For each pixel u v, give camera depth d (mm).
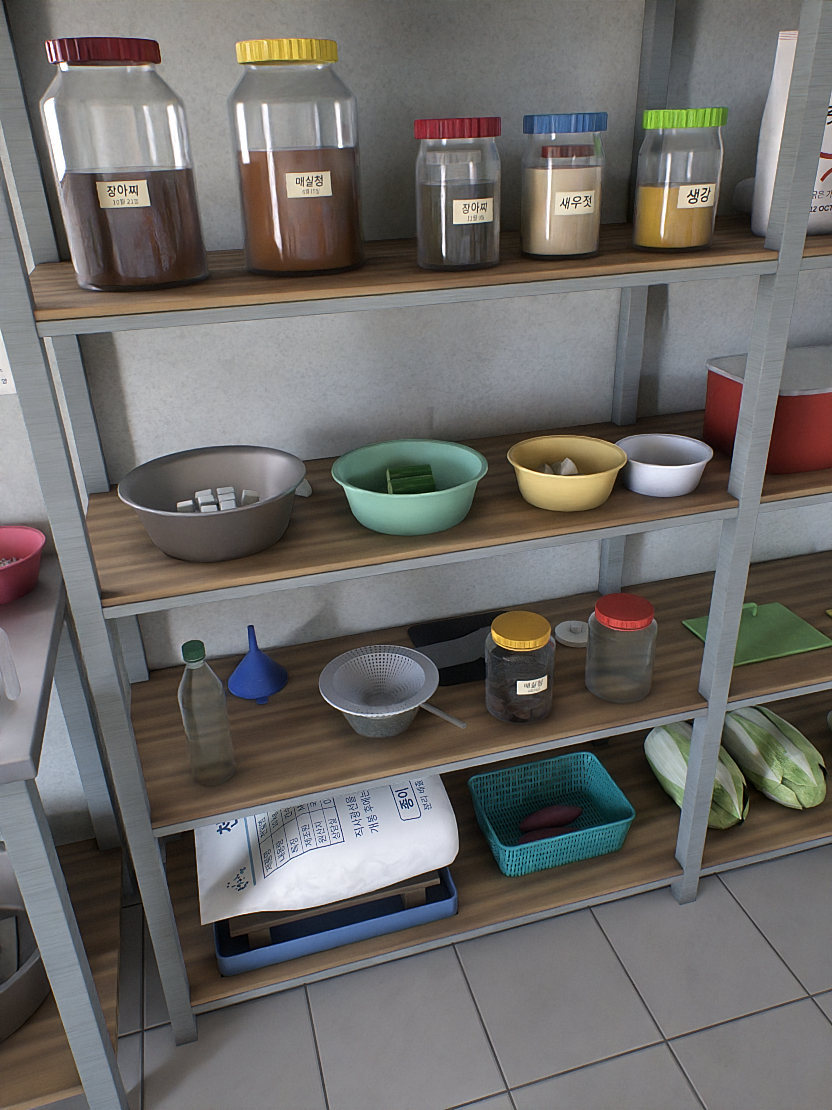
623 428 1715
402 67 1385
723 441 1562
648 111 1178
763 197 1314
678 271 1181
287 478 1353
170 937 1445
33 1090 1362
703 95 1539
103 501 1460
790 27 1531
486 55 1412
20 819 1114
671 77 1510
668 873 1751
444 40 1385
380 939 1630
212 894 1545
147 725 1555
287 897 1521
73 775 1782
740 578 1454
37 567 1428
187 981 1536
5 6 1197
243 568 1225
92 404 1450
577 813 1852
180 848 1849
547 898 1702
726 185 1623
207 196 1386
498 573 1860
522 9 1398
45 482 1065
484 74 1423
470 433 1697
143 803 1313
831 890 1827
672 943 1720
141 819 1325
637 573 1967
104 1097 1378
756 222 1341
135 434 1516
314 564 1229
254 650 1625
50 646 1283
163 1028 1594
